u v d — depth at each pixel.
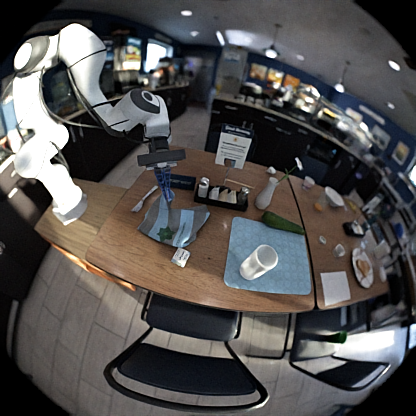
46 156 0.268
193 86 5.388
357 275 0.367
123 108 0.295
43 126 0.220
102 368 0.391
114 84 1.198
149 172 0.627
